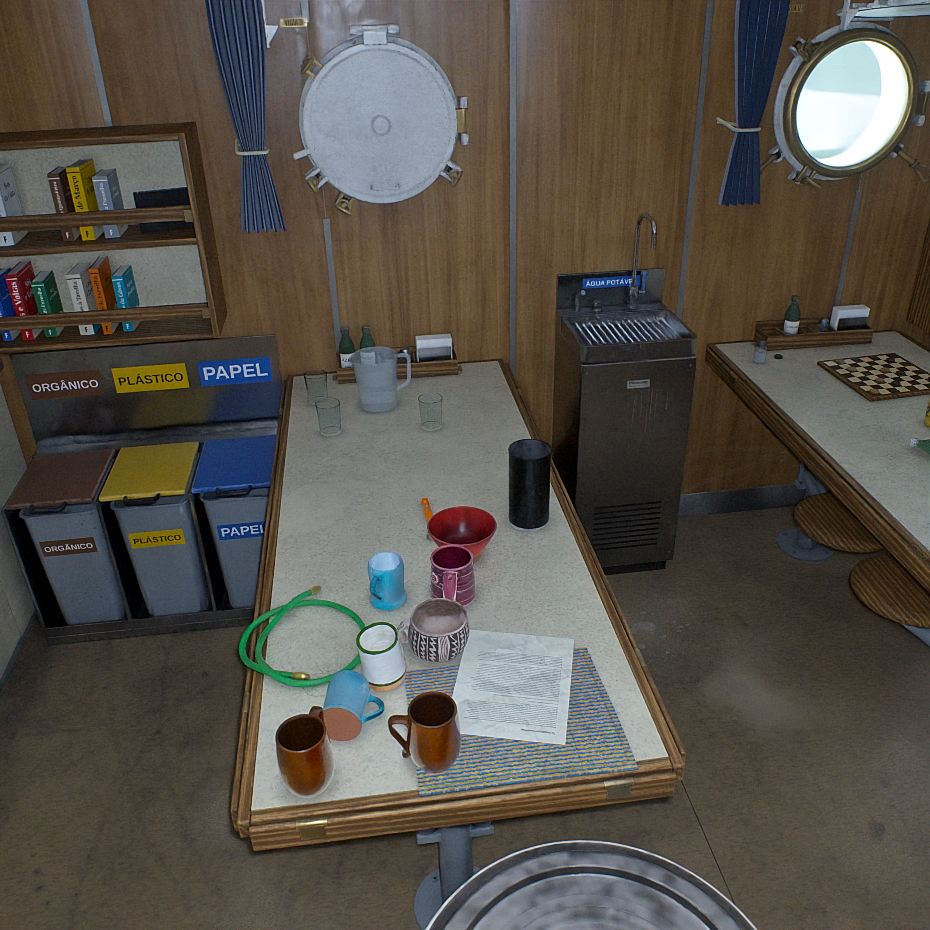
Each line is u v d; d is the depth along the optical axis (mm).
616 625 1739
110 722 2526
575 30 2490
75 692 2637
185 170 2327
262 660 1638
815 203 2853
